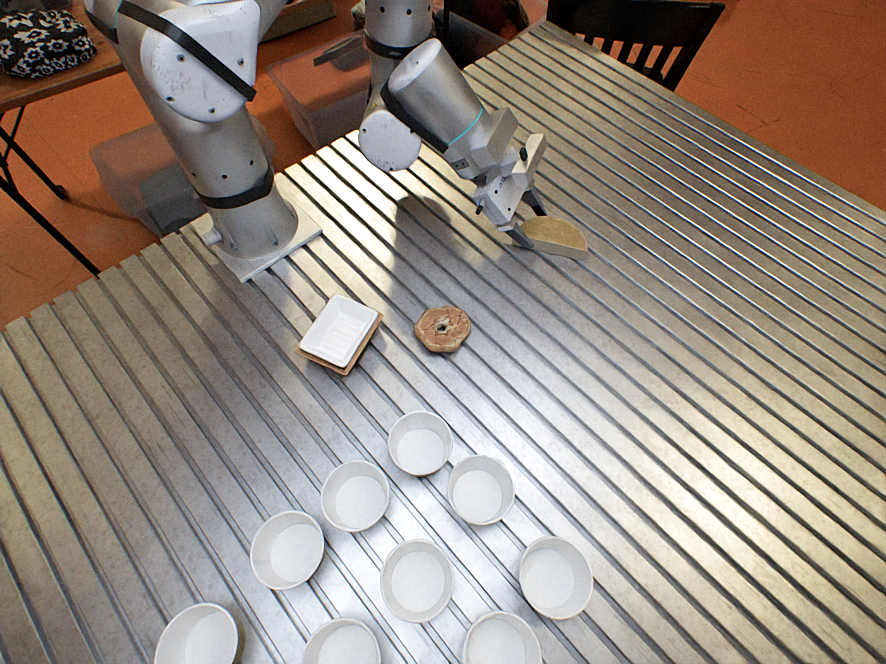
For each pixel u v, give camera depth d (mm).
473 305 859
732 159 1045
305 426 761
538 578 648
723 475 722
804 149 2250
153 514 685
